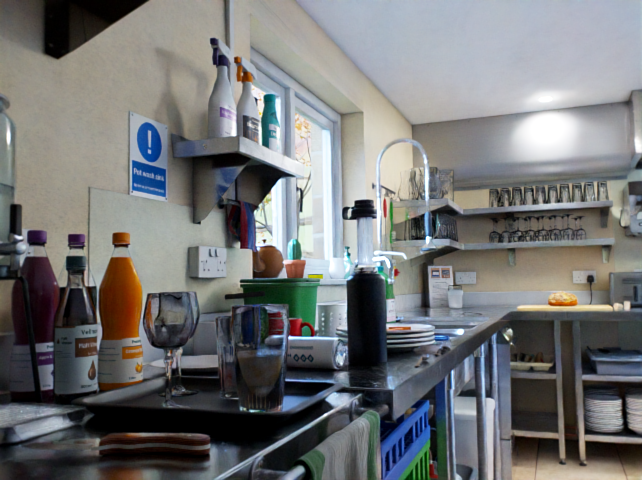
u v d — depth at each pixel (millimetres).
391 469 1262
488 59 3127
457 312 3662
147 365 1435
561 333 4211
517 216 4356
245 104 1730
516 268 4339
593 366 3757
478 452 2519
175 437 671
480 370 2529
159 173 1543
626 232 4011
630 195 3790
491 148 4190
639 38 2890
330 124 3231
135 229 1446
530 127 4108
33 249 1122
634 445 3980
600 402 3577
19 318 1022
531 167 4104
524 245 3990
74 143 1276
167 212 1569
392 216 3512
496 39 2871
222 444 706
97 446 664
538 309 3695
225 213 1852
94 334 989
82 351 967
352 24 2676
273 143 1842
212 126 1577
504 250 4375
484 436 2512
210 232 1761
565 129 4029
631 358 3488
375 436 897
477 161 4219
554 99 3840
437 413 1727
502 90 3640
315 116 3029
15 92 1140
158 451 673
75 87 1286
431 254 4124
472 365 2689
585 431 3642
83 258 997
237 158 1642
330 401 954
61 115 1246
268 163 1698
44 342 1033
